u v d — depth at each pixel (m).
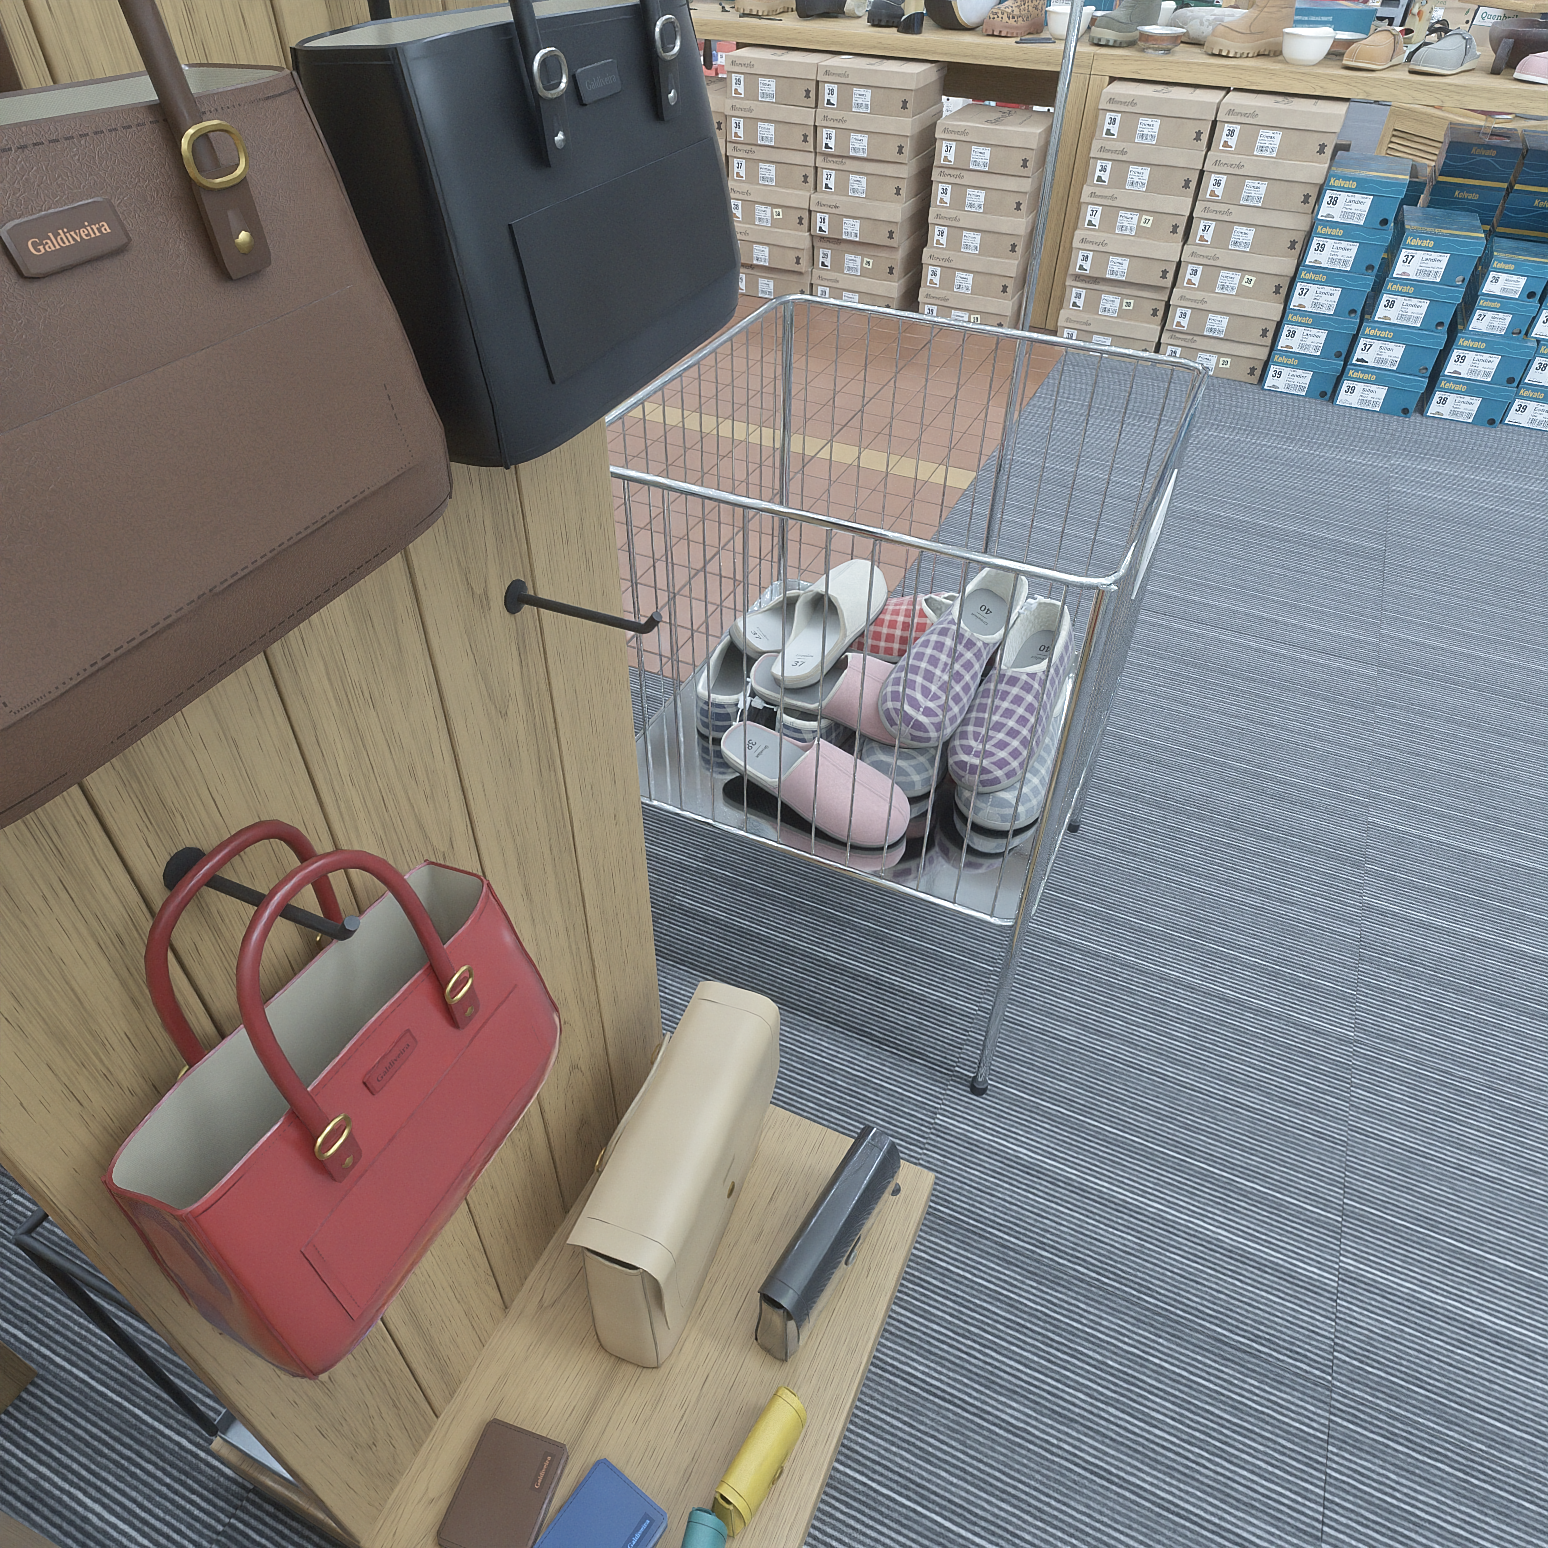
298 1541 1.056
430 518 0.478
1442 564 2.516
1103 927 1.665
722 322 0.674
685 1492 1.029
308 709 0.619
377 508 0.443
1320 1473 1.115
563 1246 1.204
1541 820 1.864
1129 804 1.877
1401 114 4.646
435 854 0.778
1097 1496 1.096
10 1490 1.084
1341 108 2.892
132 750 0.519
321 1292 0.592
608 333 0.558
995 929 1.659
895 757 1.138
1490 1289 1.259
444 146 0.453
